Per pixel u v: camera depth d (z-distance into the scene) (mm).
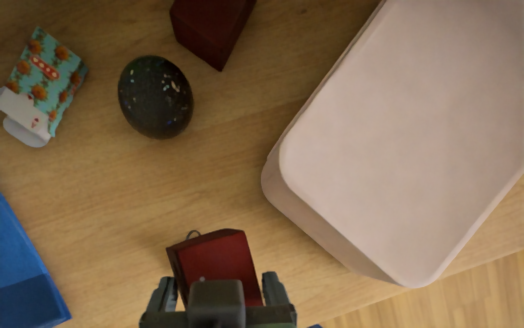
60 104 326
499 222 429
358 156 276
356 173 279
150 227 373
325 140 270
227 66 352
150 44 339
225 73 353
